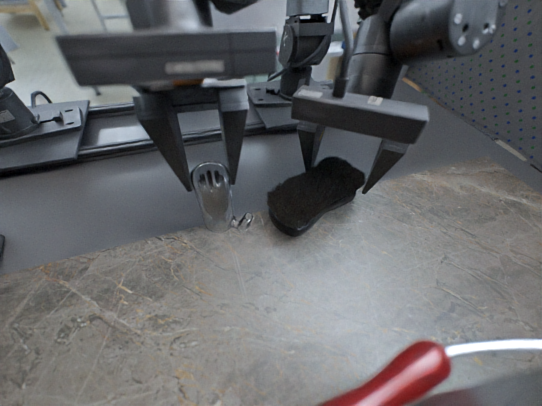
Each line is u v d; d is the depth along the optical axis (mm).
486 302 275
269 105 477
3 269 272
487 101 491
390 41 222
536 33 402
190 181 253
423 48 198
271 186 376
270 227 326
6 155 354
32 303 250
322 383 219
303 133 291
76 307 250
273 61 147
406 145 249
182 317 249
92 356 223
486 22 179
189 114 496
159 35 125
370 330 250
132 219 324
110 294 260
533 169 438
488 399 71
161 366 221
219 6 188
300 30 368
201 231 316
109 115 470
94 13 3808
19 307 247
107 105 466
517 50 429
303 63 408
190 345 233
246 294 267
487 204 374
